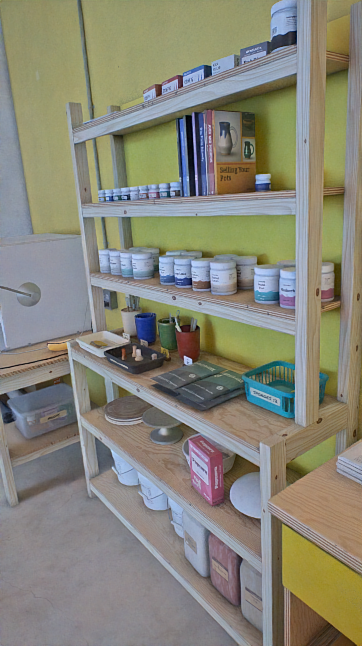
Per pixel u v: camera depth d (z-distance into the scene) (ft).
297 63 3.328
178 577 5.716
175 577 5.786
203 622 5.380
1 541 6.911
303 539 2.880
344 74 3.920
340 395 4.485
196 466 5.120
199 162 4.519
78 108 6.416
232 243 5.494
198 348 5.963
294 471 5.466
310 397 4.013
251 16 4.624
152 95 5.274
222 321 5.966
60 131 8.720
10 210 10.737
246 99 4.842
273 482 3.897
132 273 6.310
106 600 5.765
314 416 4.108
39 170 9.974
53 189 9.585
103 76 7.085
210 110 4.213
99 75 7.172
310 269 3.681
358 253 4.073
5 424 8.692
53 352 7.826
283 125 4.537
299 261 3.704
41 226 10.608
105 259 6.782
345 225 4.039
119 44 6.561
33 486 8.218
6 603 5.819
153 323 6.712
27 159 10.403
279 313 4.003
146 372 5.766
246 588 4.757
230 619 4.969
